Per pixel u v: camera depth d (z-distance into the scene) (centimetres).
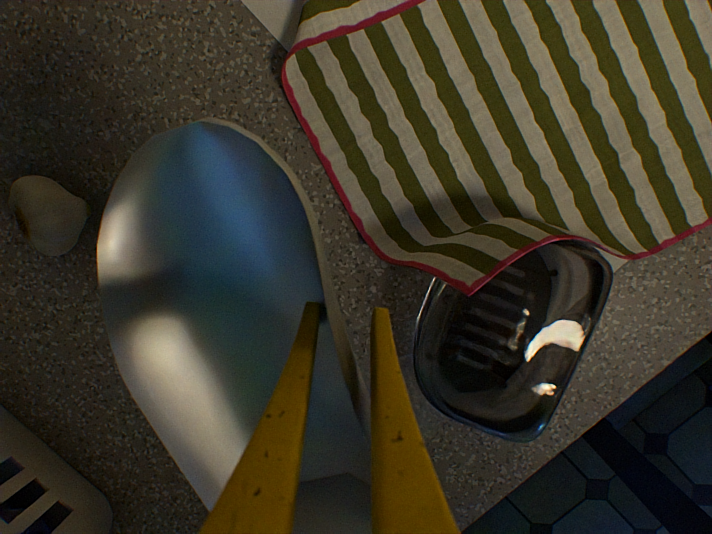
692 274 29.1
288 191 10.9
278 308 13.9
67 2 28.3
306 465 16.8
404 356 30.7
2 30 28.8
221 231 13.0
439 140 28.4
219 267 13.5
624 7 26.9
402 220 29.2
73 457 32.9
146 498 33.1
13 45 28.9
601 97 27.7
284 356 14.7
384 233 29.0
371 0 27.0
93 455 32.8
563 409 30.8
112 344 13.1
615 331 29.9
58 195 26.9
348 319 30.5
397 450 8.3
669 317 29.6
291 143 29.0
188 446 15.0
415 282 30.0
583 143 28.1
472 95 28.0
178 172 12.4
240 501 7.2
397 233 29.0
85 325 31.4
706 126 27.7
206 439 15.4
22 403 32.4
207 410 15.2
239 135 11.0
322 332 12.8
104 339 31.5
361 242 29.7
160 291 13.7
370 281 30.1
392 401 9.3
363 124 28.5
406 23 27.5
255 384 15.3
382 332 11.1
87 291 31.0
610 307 29.7
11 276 31.1
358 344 30.8
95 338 31.5
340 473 16.9
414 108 28.2
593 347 30.1
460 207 29.0
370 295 30.2
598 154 28.2
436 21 27.4
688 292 29.3
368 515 15.1
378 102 28.3
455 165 28.6
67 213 27.2
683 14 26.8
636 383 30.3
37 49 28.8
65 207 27.1
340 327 10.1
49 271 30.9
